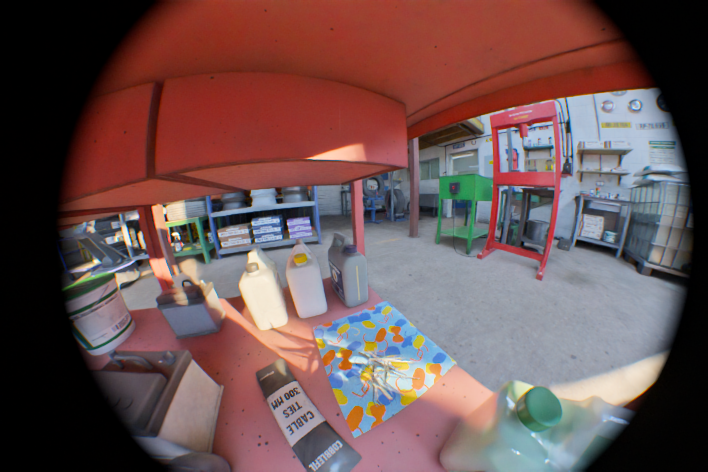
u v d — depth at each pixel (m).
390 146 0.282
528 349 0.374
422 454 0.104
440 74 0.173
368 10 0.071
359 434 0.148
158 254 0.288
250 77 0.125
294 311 0.513
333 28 0.092
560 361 0.251
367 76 0.192
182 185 0.189
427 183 5.007
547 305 0.564
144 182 0.091
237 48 0.077
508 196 1.425
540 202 2.078
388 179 6.080
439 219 1.832
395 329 0.441
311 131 0.201
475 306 0.734
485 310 0.685
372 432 0.154
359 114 0.234
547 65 0.072
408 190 5.989
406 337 0.403
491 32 0.070
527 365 0.312
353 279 0.534
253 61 0.108
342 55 0.140
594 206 0.969
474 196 1.353
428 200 4.513
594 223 1.017
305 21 0.074
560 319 0.433
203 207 1.215
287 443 0.109
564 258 1.062
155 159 0.080
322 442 0.121
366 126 0.246
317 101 0.191
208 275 0.981
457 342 0.526
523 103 0.143
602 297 0.385
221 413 0.112
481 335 0.531
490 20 0.055
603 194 0.952
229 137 0.140
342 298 0.575
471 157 4.984
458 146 3.624
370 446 0.127
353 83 0.210
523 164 2.244
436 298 0.862
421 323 0.675
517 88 0.139
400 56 0.144
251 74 0.124
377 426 0.166
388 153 0.283
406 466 0.087
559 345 0.314
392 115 0.268
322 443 0.119
